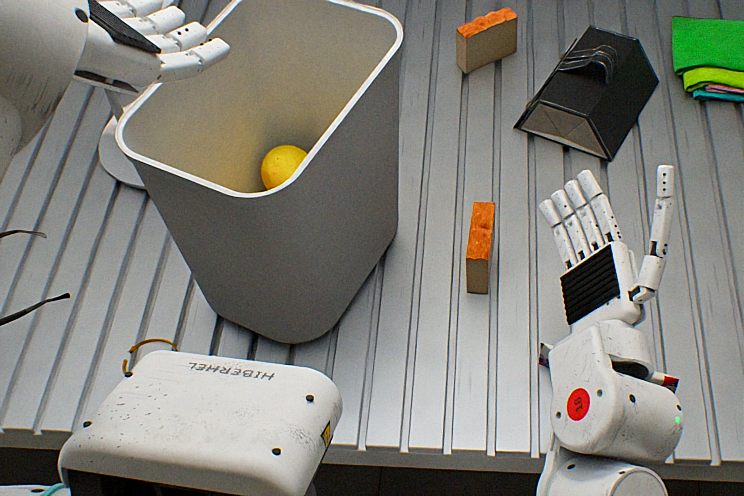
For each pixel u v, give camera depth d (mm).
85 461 484
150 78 585
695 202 1236
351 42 1106
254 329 1148
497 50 1425
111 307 1223
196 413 504
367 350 1143
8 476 1985
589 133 1277
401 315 1169
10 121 357
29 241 1302
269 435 486
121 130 977
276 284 1034
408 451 1067
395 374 1118
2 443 1176
